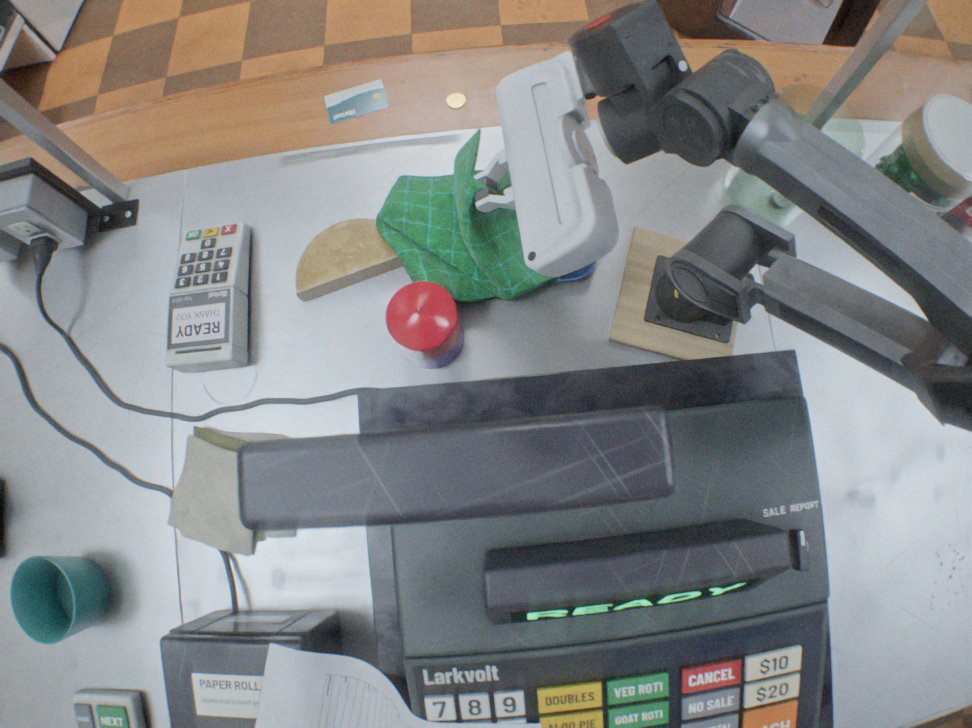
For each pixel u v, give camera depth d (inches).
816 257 25.80
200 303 23.71
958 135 19.90
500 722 15.80
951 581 22.42
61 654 22.14
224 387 24.82
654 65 15.69
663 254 25.50
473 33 71.59
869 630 22.12
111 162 29.94
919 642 21.88
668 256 25.48
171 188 27.02
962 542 22.78
